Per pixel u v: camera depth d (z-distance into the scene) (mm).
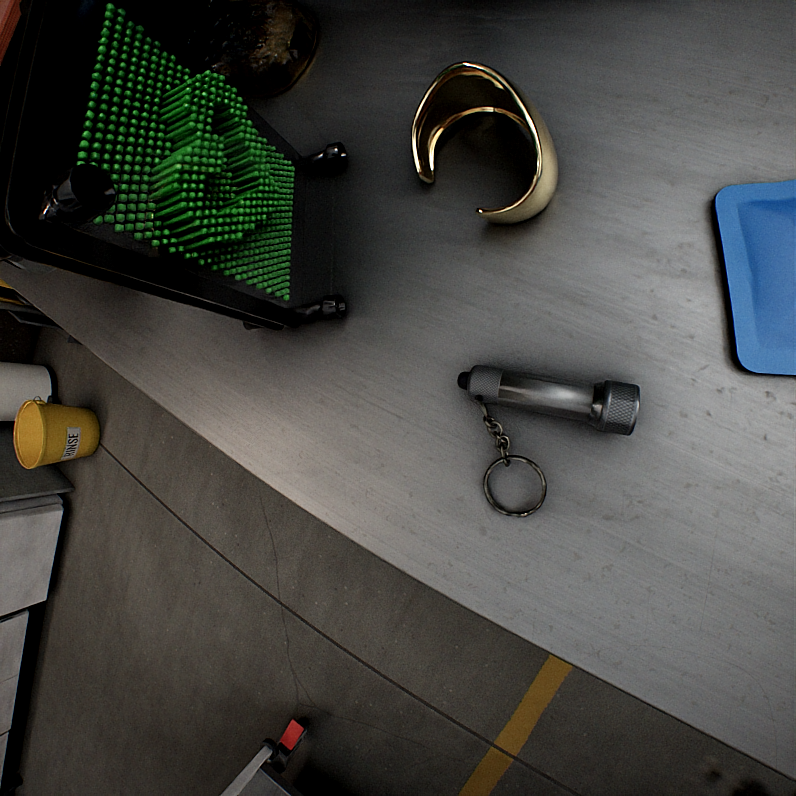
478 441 161
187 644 1128
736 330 126
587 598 142
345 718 926
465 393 164
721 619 125
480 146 167
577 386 136
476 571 158
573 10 154
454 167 171
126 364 242
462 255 167
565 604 145
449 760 827
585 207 151
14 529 1166
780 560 119
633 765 692
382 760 885
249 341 204
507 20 165
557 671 764
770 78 126
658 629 132
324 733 945
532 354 156
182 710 1132
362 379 180
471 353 164
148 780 1189
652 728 687
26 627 1325
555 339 153
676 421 136
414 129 155
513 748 780
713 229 133
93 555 1319
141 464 1227
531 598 150
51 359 1486
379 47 189
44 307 290
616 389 129
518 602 151
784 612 117
